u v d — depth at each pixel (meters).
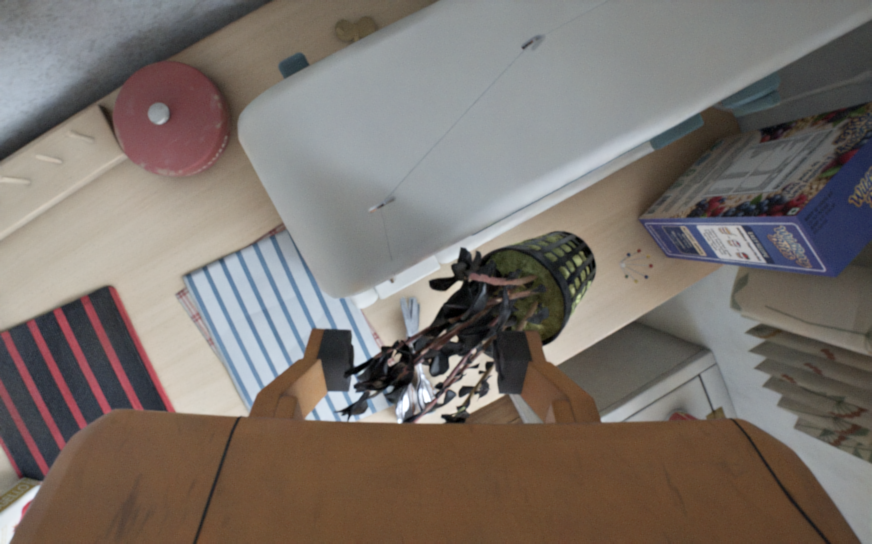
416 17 0.179
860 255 0.436
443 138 0.183
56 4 0.317
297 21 0.431
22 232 0.432
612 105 0.187
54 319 0.440
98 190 0.434
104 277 0.443
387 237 0.186
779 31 0.189
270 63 0.434
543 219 0.470
